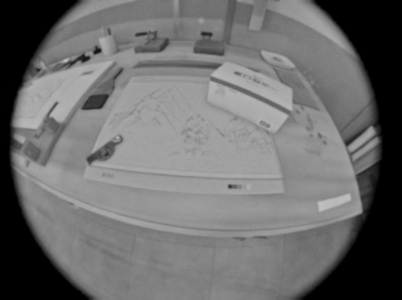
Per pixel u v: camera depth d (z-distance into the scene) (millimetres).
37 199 819
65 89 364
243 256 795
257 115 295
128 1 422
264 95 254
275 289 612
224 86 283
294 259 739
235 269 742
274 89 272
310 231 855
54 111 302
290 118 344
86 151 258
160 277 692
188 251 815
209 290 652
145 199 218
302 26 430
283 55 613
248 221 205
